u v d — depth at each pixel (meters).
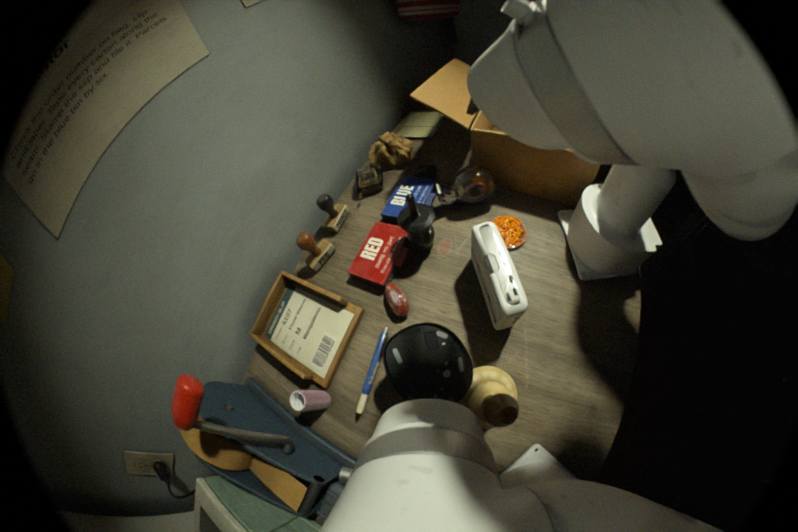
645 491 0.373
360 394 0.291
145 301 0.169
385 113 0.515
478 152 0.333
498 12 0.419
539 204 0.347
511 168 0.330
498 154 0.317
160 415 0.179
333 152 0.422
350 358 0.316
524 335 0.274
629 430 0.646
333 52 0.289
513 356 0.267
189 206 0.207
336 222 0.403
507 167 0.332
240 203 0.284
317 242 0.423
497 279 0.230
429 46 0.538
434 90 0.297
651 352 0.771
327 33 0.248
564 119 0.051
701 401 0.428
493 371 0.257
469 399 0.215
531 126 0.081
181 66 0.093
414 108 0.625
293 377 0.321
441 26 0.533
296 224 0.407
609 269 0.250
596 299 0.262
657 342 0.775
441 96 0.298
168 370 0.207
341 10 0.229
